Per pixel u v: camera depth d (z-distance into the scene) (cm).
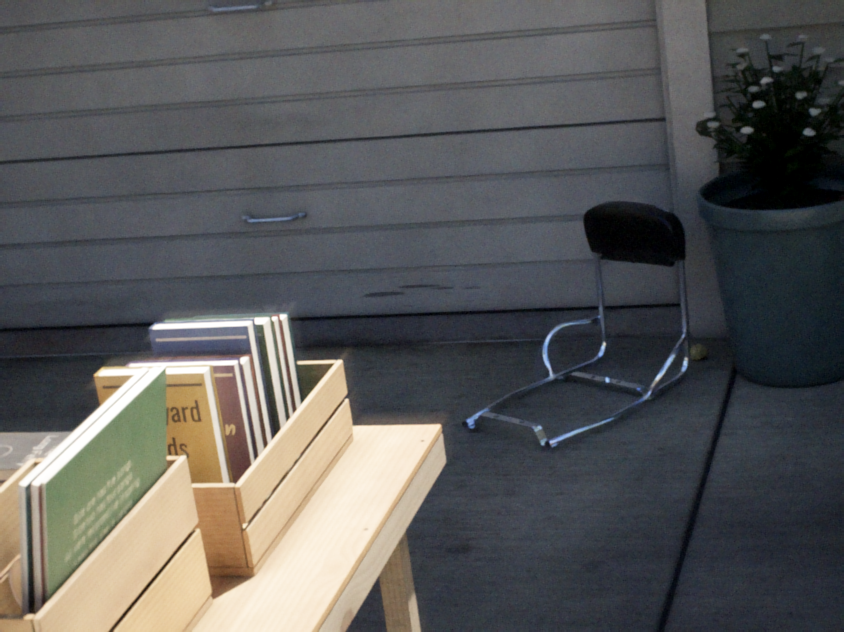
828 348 453.5
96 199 561.3
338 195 540.2
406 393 489.6
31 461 222.5
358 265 546.3
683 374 472.7
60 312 577.4
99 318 574.7
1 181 566.7
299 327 552.3
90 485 193.4
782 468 415.6
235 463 241.5
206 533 228.7
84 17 541.0
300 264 550.9
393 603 264.5
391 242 541.1
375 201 537.9
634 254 474.0
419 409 477.6
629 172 515.8
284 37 527.5
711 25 472.8
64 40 545.1
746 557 377.7
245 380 240.7
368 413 479.6
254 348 245.6
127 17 538.2
